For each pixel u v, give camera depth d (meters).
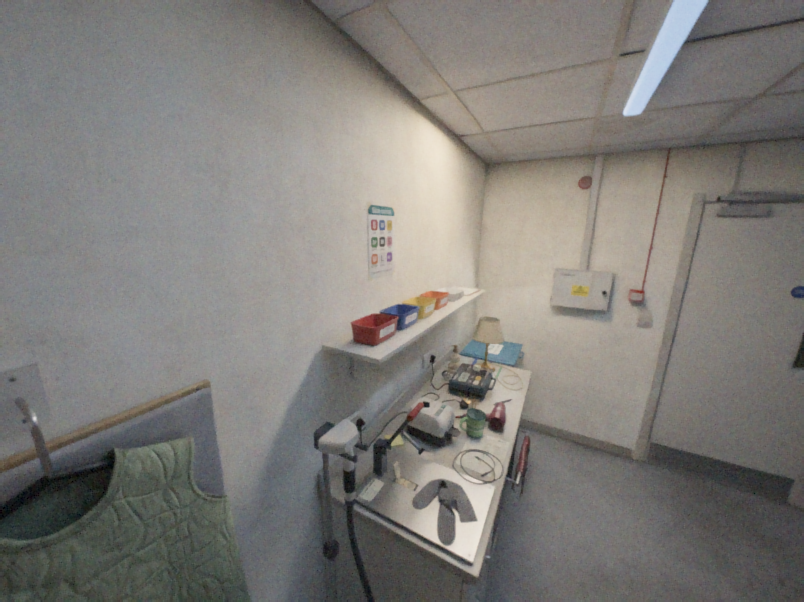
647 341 2.287
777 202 1.836
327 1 0.791
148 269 0.567
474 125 1.689
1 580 0.376
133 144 0.523
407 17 0.848
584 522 1.920
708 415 2.184
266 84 0.729
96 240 0.496
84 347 0.499
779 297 1.889
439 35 0.923
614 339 2.394
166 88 0.554
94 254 0.496
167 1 0.536
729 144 1.872
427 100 1.382
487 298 2.843
